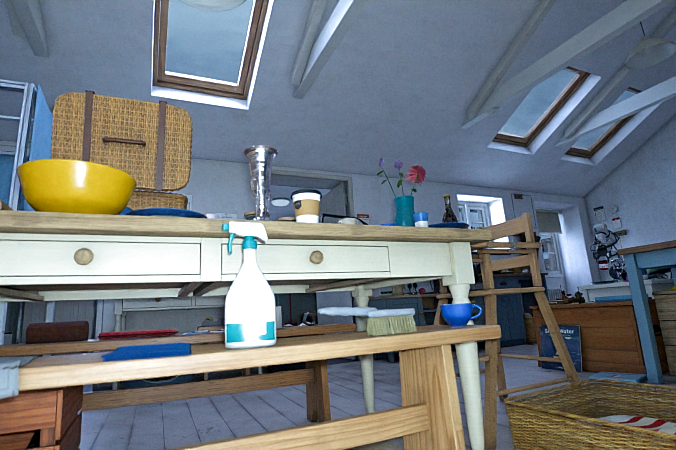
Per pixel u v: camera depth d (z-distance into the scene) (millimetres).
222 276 985
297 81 3223
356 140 4010
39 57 2673
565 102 4497
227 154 3754
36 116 2057
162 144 1372
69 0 2456
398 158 4368
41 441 908
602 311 2511
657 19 3681
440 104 3897
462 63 3573
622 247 5522
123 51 2787
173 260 946
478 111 3971
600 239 3290
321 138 3879
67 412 1006
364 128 3910
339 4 2570
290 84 3329
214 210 3655
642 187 5305
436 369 1009
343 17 2515
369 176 4462
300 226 1033
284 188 5734
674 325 2079
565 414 1078
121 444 1637
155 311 3263
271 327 819
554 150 4934
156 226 887
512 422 1248
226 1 1666
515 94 3587
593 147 5376
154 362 686
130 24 2660
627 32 3724
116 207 964
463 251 1302
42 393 921
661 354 2371
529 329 4444
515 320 4364
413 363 1099
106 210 942
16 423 886
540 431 1159
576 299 2822
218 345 921
